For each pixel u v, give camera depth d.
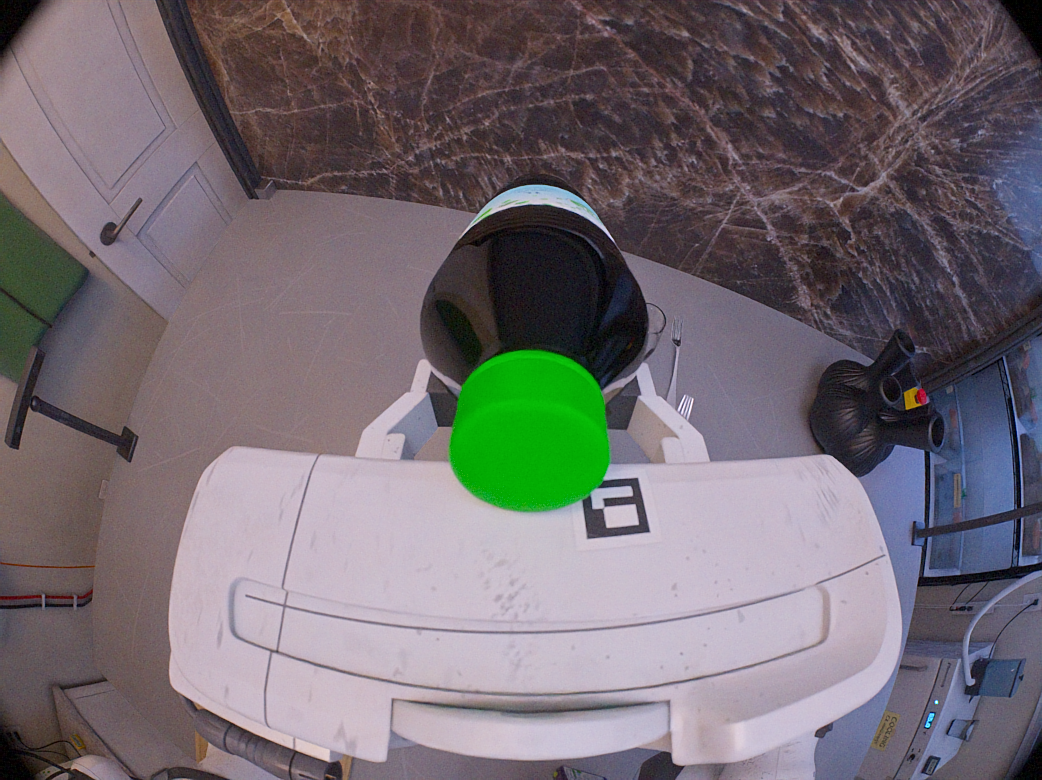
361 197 0.723
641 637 0.067
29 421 0.394
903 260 0.426
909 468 0.605
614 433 0.588
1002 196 0.179
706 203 0.538
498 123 0.507
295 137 0.573
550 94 0.439
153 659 0.364
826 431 0.539
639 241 0.672
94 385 0.656
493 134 0.530
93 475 0.672
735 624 0.066
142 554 0.437
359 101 0.490
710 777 0.201
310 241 0.677
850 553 0.070
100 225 0.467
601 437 0.064
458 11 0.327
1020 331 0.299
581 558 0.077
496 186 0.639
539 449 0.065
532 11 0.316
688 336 0.657
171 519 0.472
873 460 0.484
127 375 0.798
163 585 0.427
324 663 0.060
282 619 0.065
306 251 0.668
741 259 0.619
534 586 0.073
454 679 0.061
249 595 0.068
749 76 0.312
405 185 0.678
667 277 0.699
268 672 0.054
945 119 0.177
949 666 0.402
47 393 0.462
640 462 0.575
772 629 0.064
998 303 0.325
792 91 0.300
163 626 0.397
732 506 0.083
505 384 0.065
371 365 0.597
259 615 0.065
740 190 0.487
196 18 0.250
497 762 0.400
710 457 0.585
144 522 0.458
